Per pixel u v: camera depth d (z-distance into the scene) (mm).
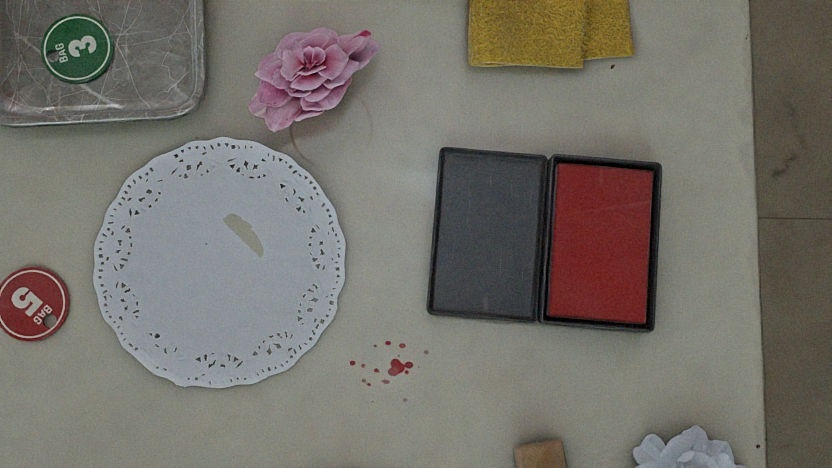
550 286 590
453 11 628
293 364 592
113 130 615
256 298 600
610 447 589
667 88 622
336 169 612
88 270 602
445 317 600
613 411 593
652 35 627
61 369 593
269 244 605
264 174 611
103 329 597
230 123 616
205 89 601
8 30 618
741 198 612
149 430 588
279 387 593
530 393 594
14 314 594
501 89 621
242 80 620
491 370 595
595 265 591
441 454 588
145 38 619
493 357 597
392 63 623
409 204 610
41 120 592
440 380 594
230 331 596
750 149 617
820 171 1516
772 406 1463
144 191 607
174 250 604
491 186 609
